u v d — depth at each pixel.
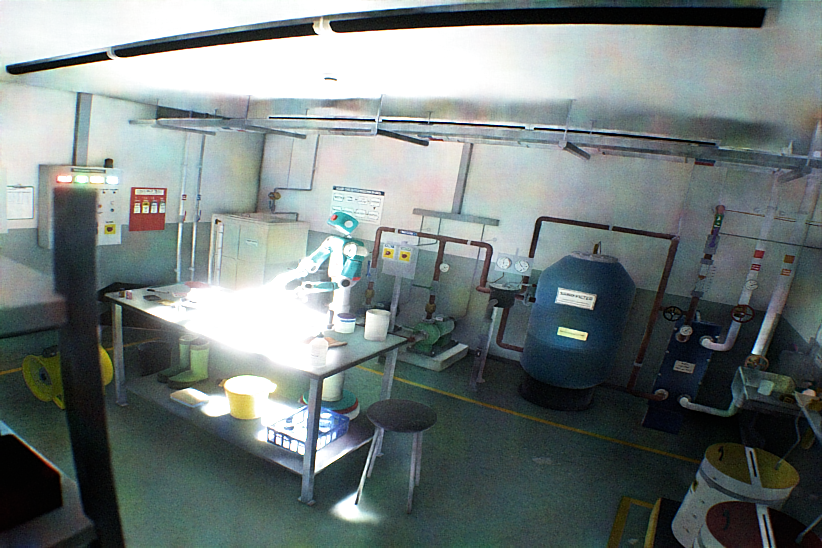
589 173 3.959
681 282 3.753
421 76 2.237
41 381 2.769
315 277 4.699
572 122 3.053
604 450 3.033
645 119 2.575
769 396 2.247
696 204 3.617
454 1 1.228
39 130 3.422
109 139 3.947
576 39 1.419
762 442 2.521
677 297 3.782
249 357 3.979
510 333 4.487
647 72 1.659
